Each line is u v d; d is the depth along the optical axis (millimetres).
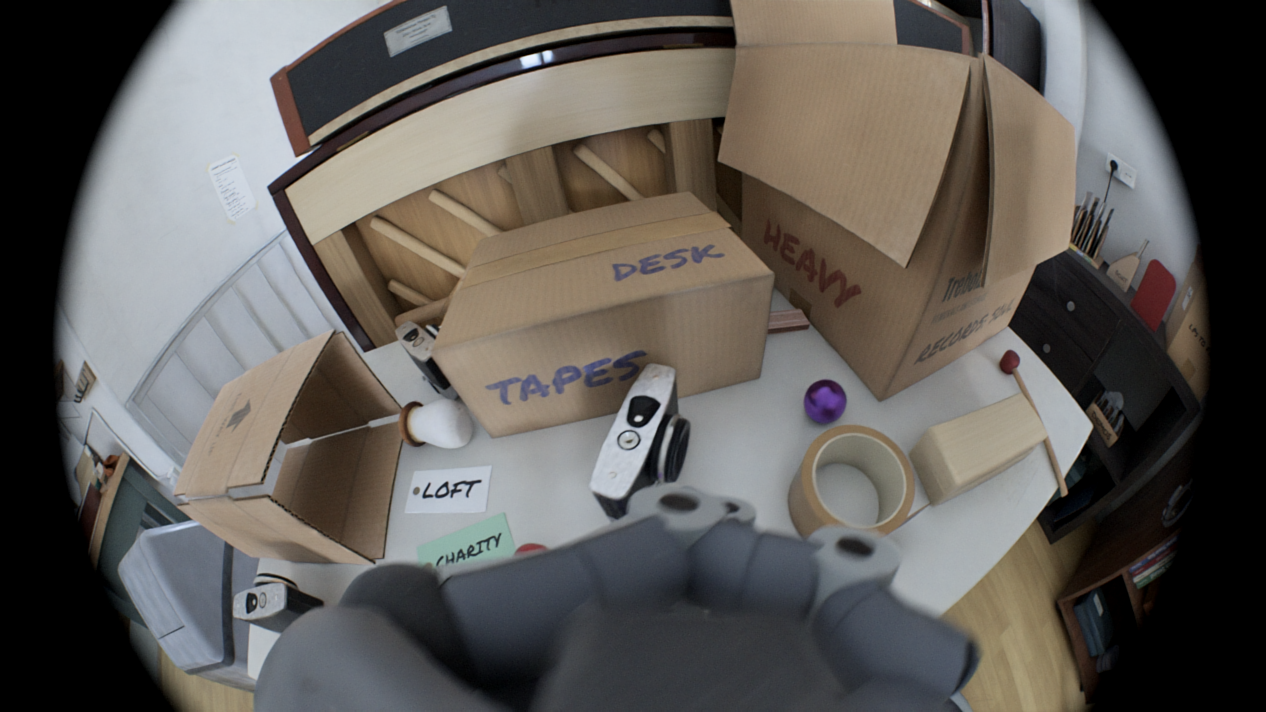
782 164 301
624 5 299
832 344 369
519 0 268
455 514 291
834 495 252
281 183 319
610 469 223
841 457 265
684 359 317
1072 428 191
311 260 421
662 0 300
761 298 283
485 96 362
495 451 341
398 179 400
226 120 533
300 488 315
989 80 87
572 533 269
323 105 268
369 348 570
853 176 220
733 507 133
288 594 152
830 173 243
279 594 146
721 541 63
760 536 63
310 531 183
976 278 215
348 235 436
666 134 475
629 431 243
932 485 216
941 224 177
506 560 51
